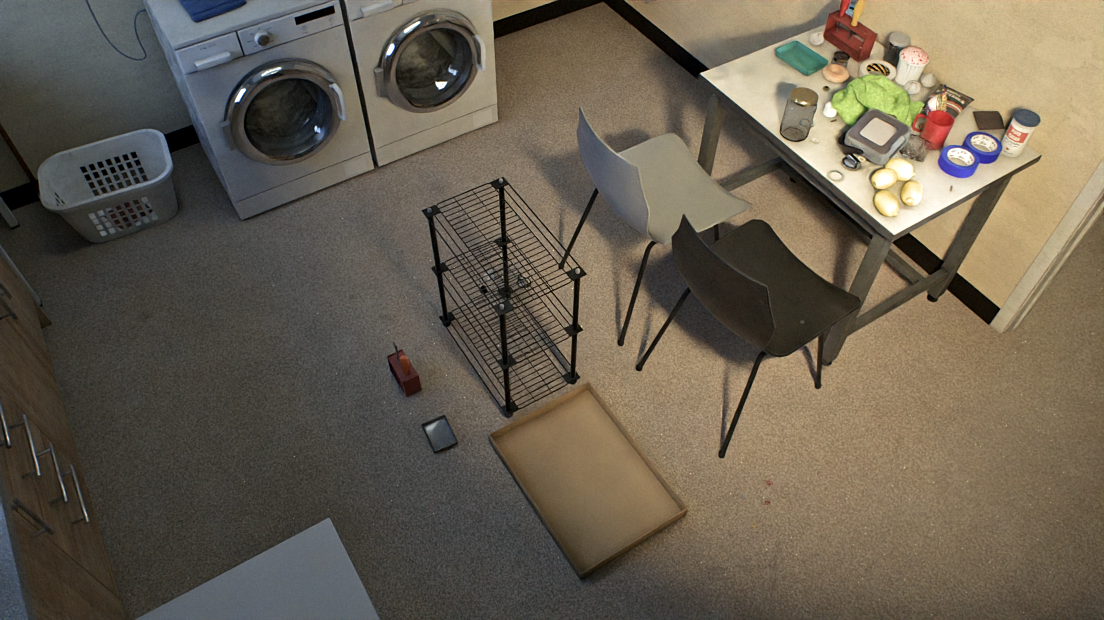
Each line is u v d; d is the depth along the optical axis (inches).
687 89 155.49
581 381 114.35
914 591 96.08
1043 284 112.41
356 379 114.35
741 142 146.04
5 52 117.96
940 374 115.33
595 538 99.98
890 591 96.09
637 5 164.27
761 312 87.17
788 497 103.60
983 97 105.83
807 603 95.23
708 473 105.66
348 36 122.18
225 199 136.46
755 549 99.33
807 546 99.57
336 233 131.69
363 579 96.79
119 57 127.65
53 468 87.52
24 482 76.44
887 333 119.79
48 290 124.07
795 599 95.53
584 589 96.22
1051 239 105.84
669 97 153.92
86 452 106.90
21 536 69.29
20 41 118.08
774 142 102.92
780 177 140.43
